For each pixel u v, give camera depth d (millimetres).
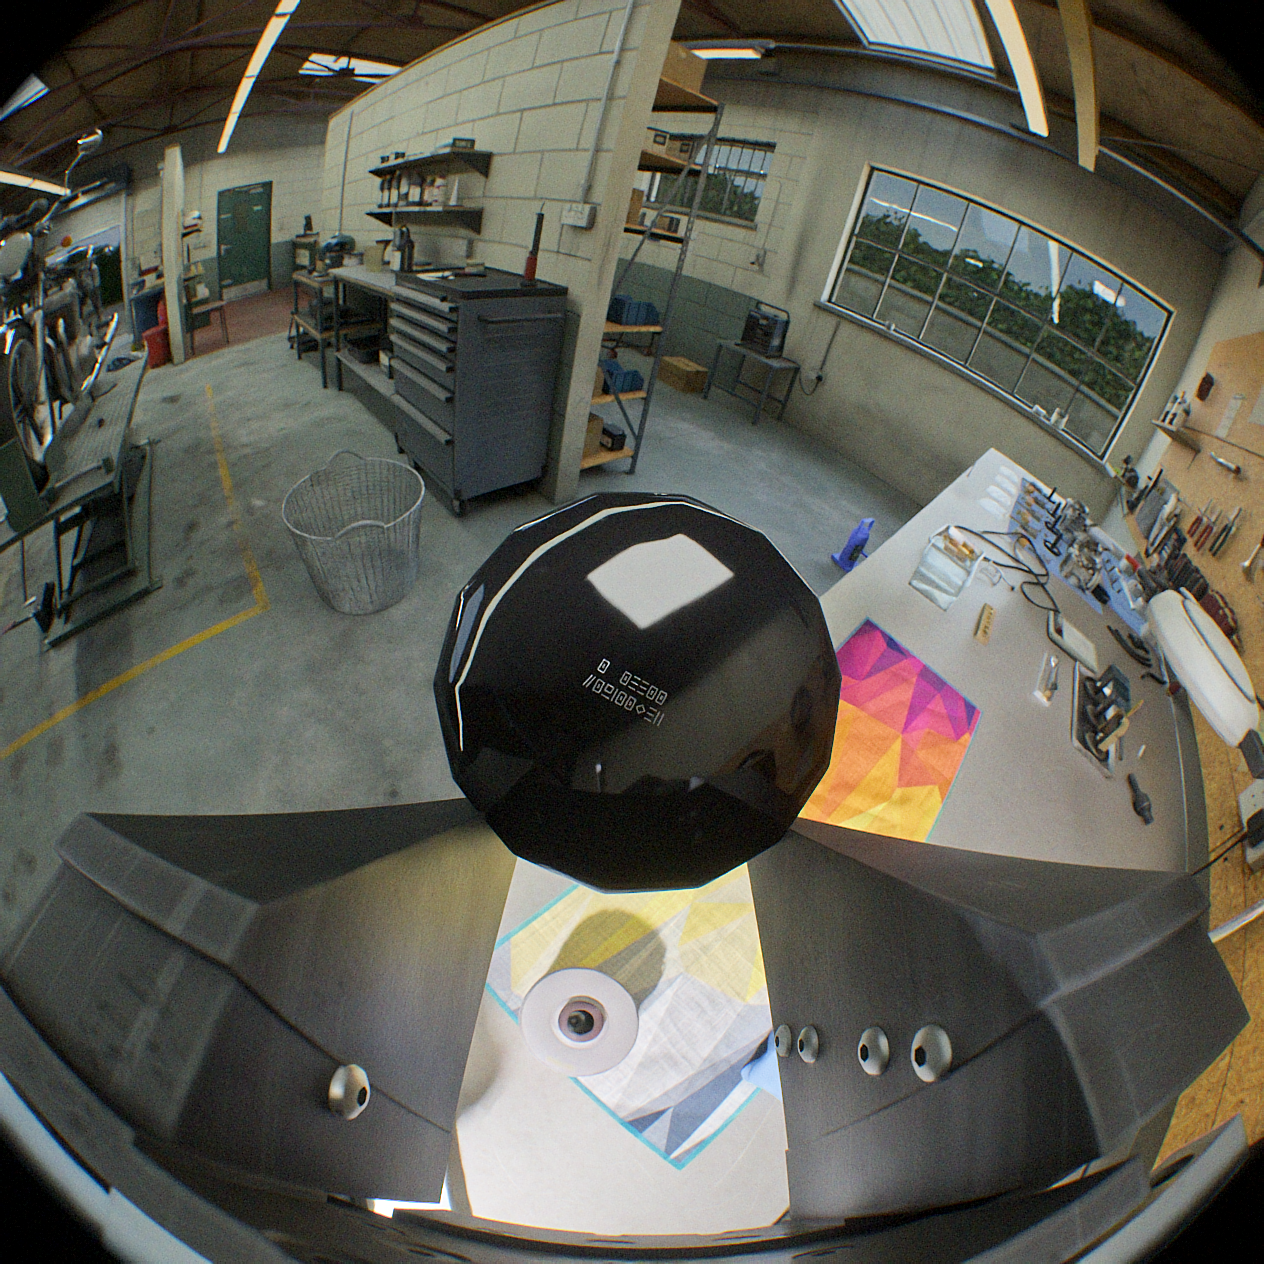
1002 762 528
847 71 1893
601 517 90
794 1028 60
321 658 1461
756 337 3461
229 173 3727
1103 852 441
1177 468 1249
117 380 1526
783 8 1427
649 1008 296
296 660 1430
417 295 1517
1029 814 474
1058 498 1648
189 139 2692
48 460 812
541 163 1438
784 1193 189
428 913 52
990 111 1463
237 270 5169
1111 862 430
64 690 1015
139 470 1890
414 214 2158
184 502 1838
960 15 784
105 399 1358
